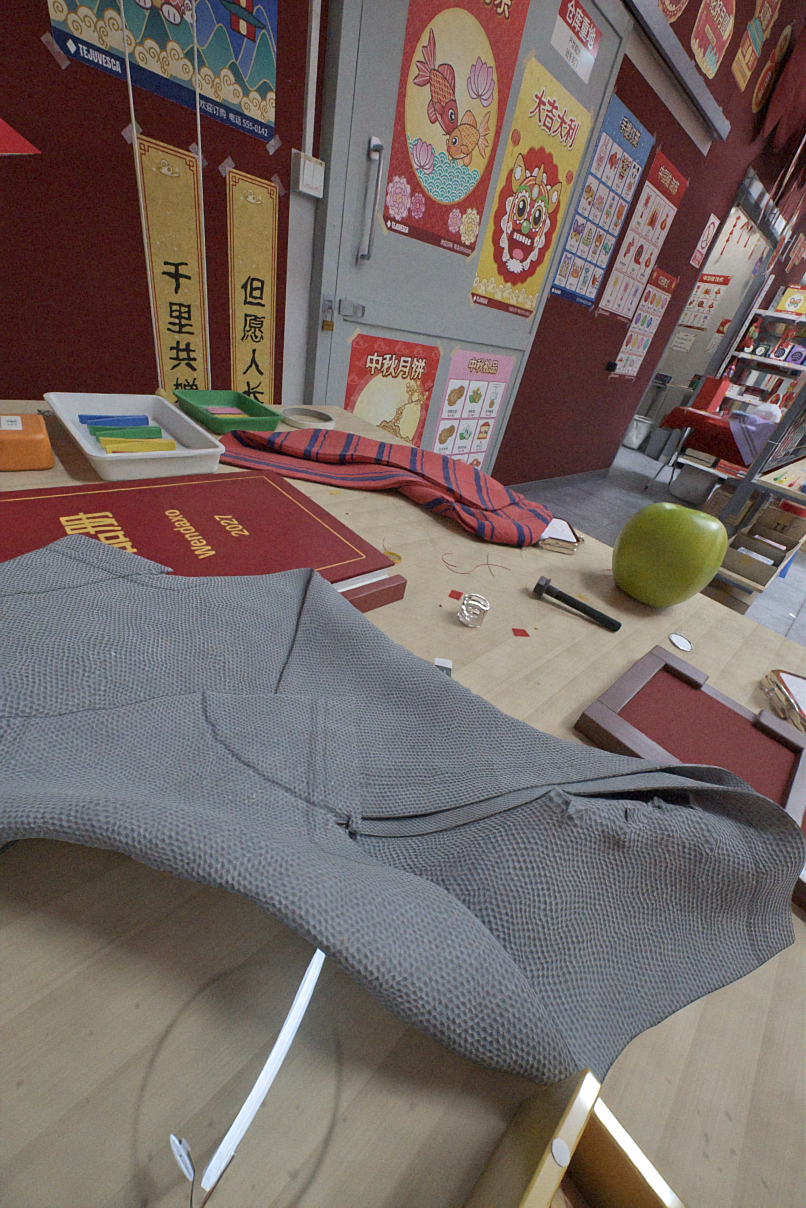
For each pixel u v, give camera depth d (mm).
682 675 330
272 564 320
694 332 5884
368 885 146
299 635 278
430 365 2050
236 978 152
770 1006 177
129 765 199
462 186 1688
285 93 1245
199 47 1091
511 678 309
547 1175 98
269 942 162
